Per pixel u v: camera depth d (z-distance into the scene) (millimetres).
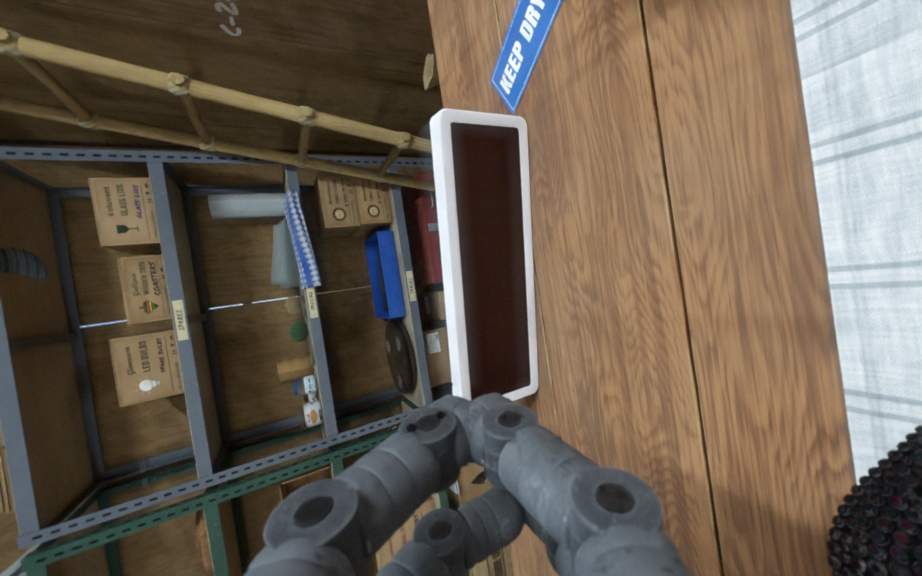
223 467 1498
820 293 174
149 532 1533
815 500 187
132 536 1507
